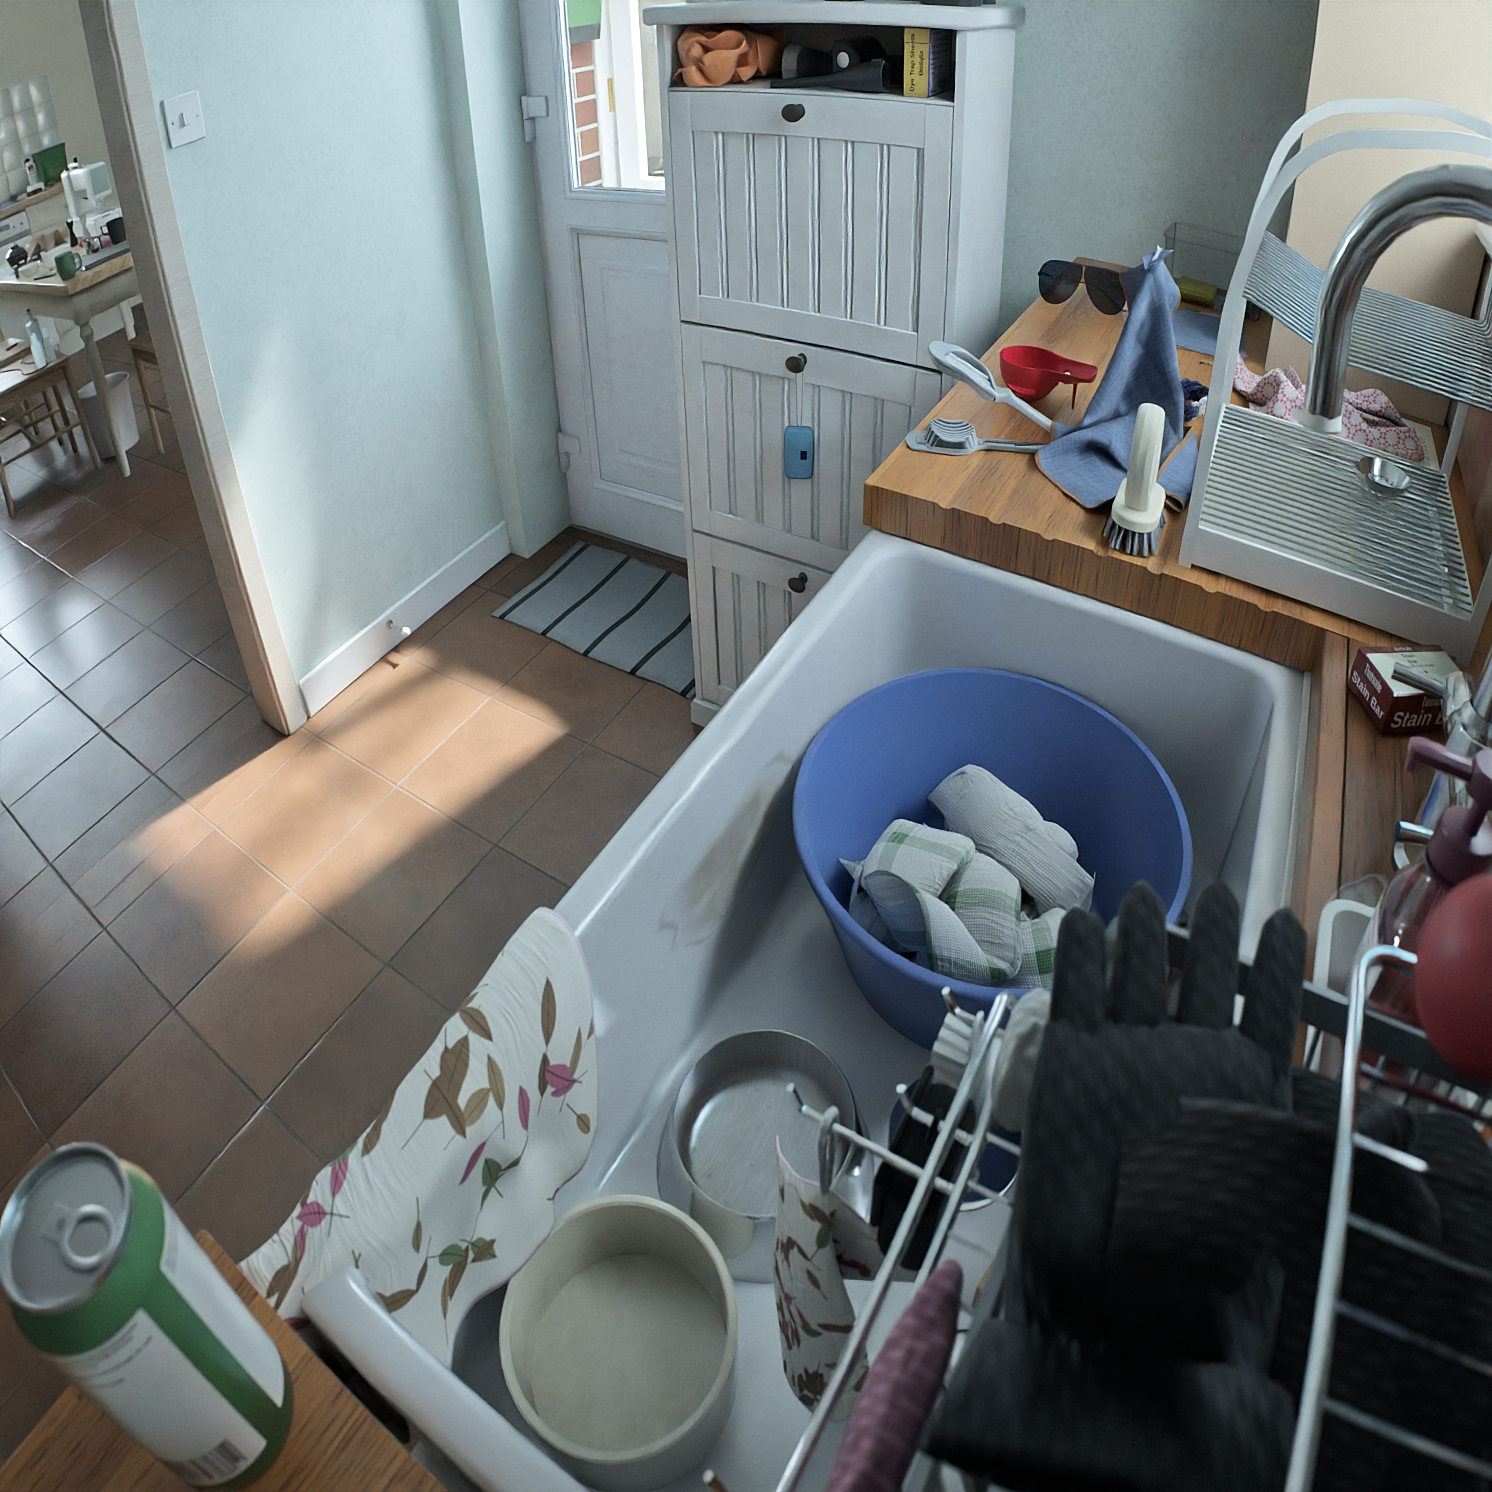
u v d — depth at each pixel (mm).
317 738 2246
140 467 3624
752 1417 576
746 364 1714
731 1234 634
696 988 786
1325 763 625
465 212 2317
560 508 2897
